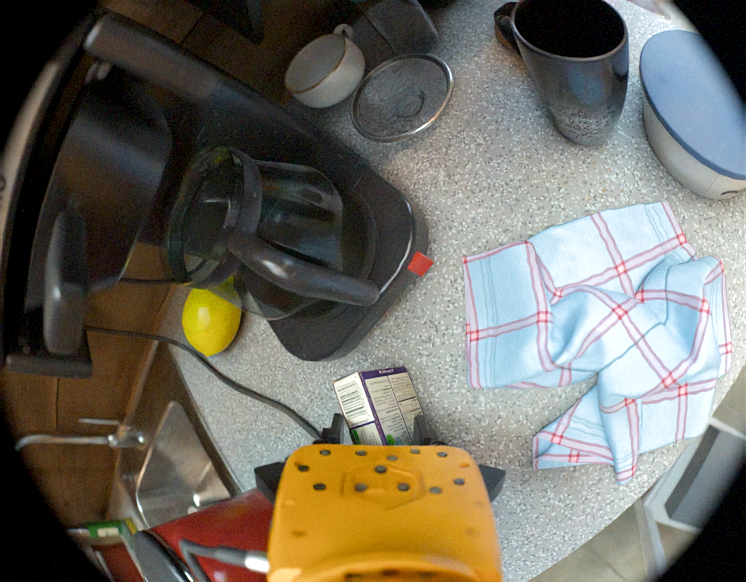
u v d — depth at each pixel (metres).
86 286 0.089
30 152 0.073
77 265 0.090
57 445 0.497
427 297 0.319
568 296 0.248
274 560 0.100
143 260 0.464
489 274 0.289
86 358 0.153
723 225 0.190
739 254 0.179
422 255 0.292
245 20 0.247
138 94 0.141
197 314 0.379
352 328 0.308
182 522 0.181
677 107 0.163
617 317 0.208
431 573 0.096
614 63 0.150
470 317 0.295
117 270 0.155
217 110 0.257
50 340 0.082
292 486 0.147
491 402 0.277
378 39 0.400
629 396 0.186
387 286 0.298
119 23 0.070
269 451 0.387
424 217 0.331
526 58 0.189
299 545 0.107
